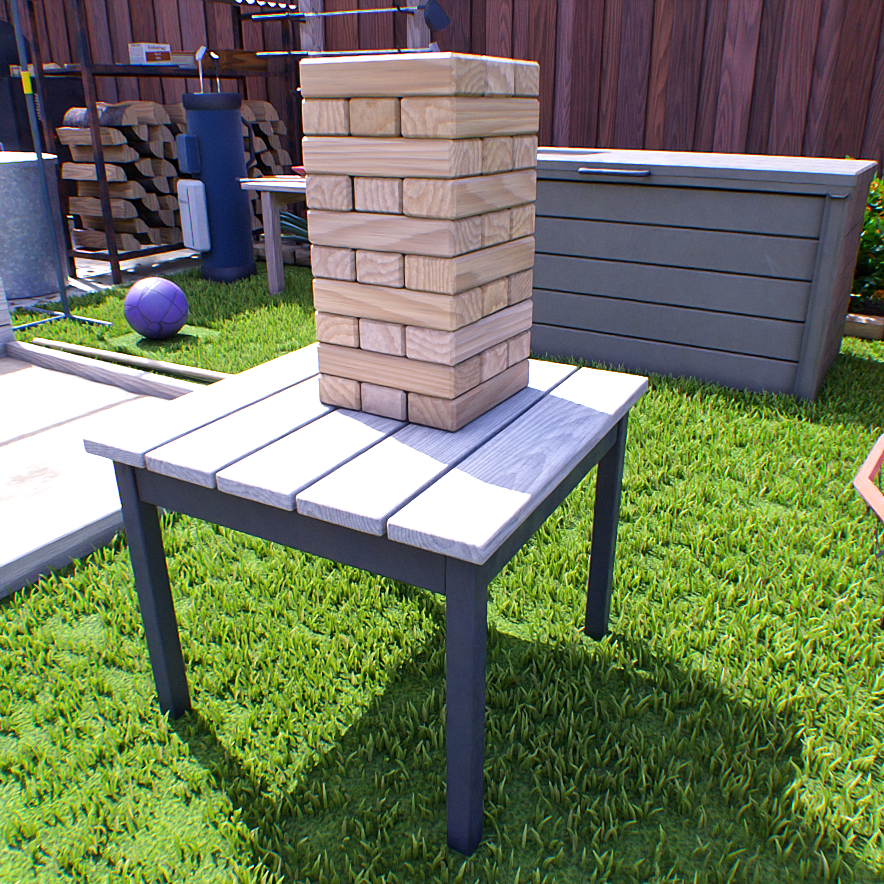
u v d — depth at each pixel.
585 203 2.246
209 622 1.216
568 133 3.810
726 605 1.223
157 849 0.836
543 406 0.948
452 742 0.779
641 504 1.539
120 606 1.228
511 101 0.826
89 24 5.243
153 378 2.032
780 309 2.067
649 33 3.447
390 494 0.735
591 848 0.840
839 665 1.069
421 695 1.066
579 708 1.033
